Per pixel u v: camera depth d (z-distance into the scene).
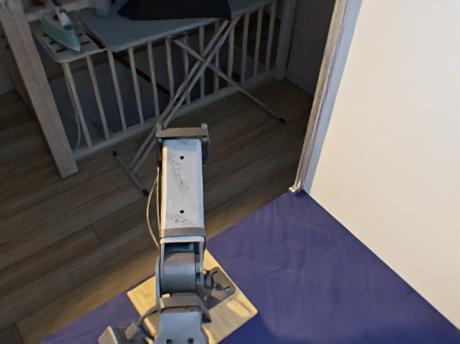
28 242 1.906
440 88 0.644
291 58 2.903
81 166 2.275
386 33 0.681
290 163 2.391
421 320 0.850
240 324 0.815
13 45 1.604
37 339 1.592
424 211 0.783
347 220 0.996
